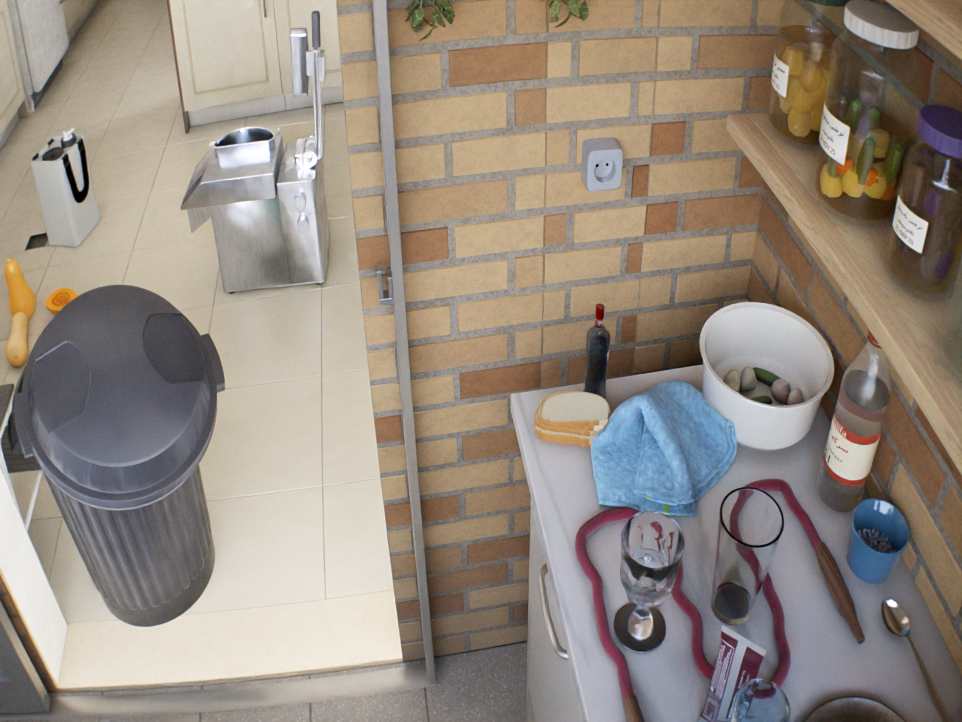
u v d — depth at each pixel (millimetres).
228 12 3984
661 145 1480
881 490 1217
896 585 1121
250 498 2468
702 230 1588
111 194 3847
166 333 1927
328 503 2456
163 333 1921
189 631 2123
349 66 1313
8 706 1869
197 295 3213
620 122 1448
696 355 1737
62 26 5058
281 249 3124
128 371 1802
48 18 4785
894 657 1036
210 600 2200
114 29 5707
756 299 1636
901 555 1159
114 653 2057
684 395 1396
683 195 1542
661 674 1051
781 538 1199
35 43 4564
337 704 1986
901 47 899
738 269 1646
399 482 1767
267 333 3032
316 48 2870
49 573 2237
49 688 1940
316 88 2927
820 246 1001
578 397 1350
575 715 1296
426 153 1413
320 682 2024
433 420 1700
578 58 1376
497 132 1419
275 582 2250
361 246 1479
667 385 1412
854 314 1261
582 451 1341
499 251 1533
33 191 3940
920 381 806
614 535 1219
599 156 1425
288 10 4043
